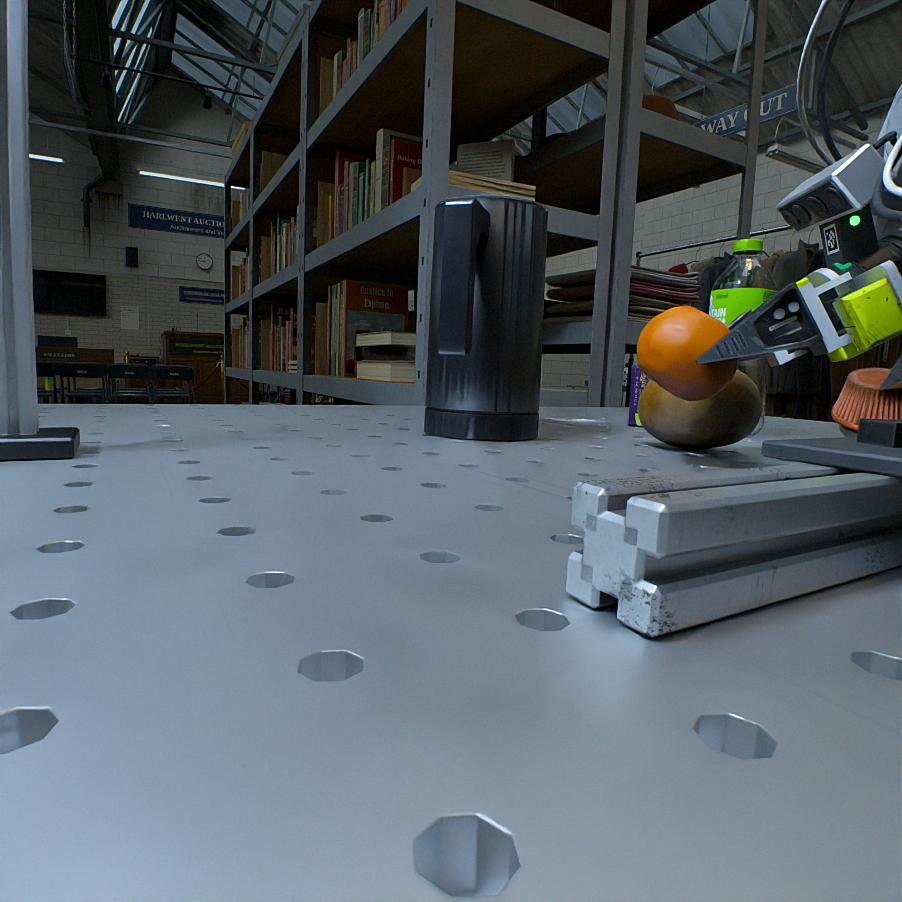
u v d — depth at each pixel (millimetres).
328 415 673
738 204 9121
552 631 130
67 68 3803
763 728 96
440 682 107
